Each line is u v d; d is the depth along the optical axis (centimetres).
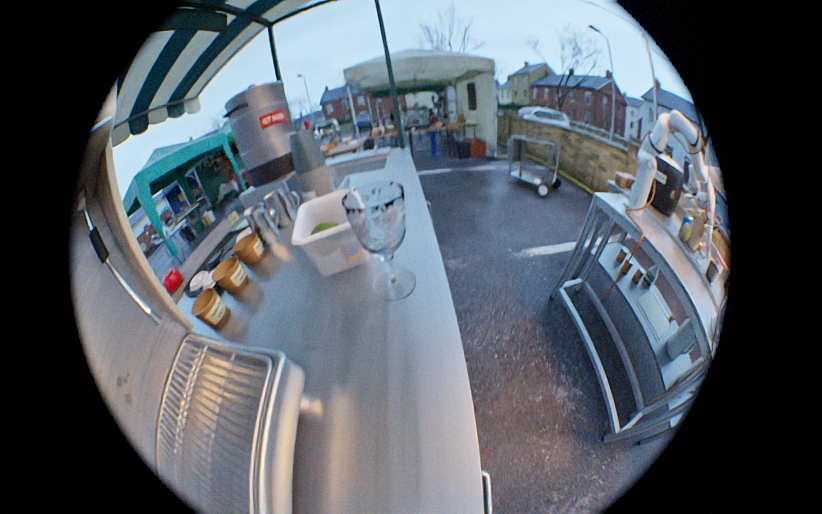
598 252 88.5
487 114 363.3
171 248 216.7
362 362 23.4
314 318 29.8
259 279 39.6
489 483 13.4
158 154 189.8
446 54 267.7
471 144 382.7
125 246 6.8
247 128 46.6
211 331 28.4
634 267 78.9
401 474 11.9
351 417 17.7
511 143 242.1
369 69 268.7
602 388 51.4
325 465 12.6
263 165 56.4
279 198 53.9
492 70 259.8
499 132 529.4
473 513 6.4
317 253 33.0
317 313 30.6
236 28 36.0
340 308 30.9
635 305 60.5
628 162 132.5
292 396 14.5
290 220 58.7
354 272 37.1
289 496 6.3
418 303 29.7
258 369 13.9
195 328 28.9
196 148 258.1
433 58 253.8
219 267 37.3
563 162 292.0
